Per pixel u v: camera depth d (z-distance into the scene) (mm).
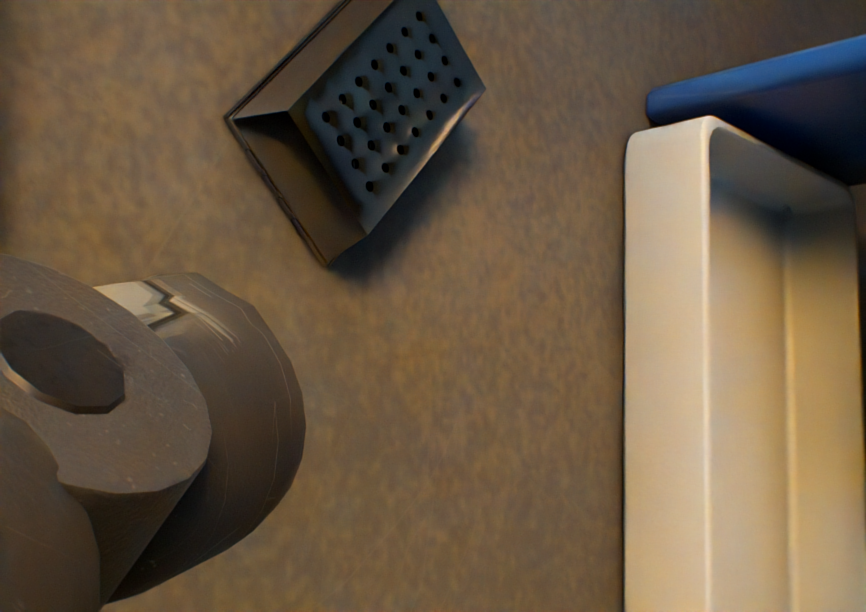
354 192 220
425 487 242
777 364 339
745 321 330
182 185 208
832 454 331
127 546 95
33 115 190
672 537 275
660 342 285
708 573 269
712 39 339
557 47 288
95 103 198
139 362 103
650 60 315
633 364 289
